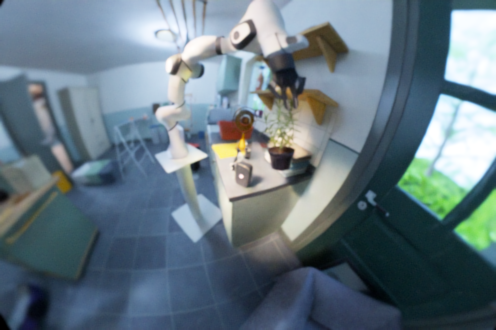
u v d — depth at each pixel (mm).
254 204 571
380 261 222
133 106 2061
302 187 745
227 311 377
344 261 411
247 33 178
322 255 594
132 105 2028
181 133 663
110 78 1199
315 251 663
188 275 572
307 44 168
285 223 1047
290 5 443
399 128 218
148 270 458
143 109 2294
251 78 1742
